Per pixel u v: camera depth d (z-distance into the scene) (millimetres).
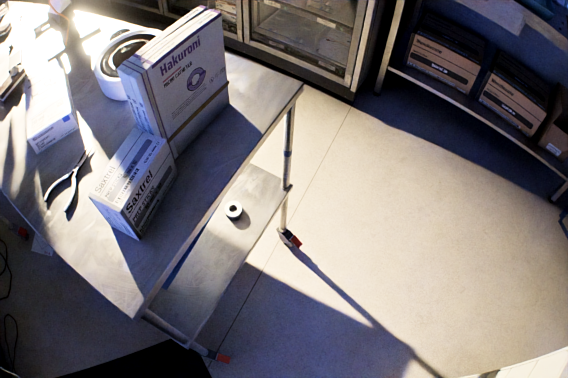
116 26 970
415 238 1608
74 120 742
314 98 1985
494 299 1460
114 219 600
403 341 1380
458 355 1339
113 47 821
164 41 556
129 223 591
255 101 813
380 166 1787
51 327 1313
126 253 632
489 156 1855
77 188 693
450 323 1413
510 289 1481
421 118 1955
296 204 1673
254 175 1238
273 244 1577
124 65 528
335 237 1602
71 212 665
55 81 775
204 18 588
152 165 605
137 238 636
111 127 771
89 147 744
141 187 594
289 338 1385
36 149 718
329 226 1626
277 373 1312
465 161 1828
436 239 1607
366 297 1474
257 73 858
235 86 835
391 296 1477
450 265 1546
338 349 1366
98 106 803
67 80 828
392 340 1383
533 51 1664
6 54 955
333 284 1500
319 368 1326
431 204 1695
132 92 552
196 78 652
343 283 1502
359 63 1684
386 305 1458
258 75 855
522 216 1676
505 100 1606
